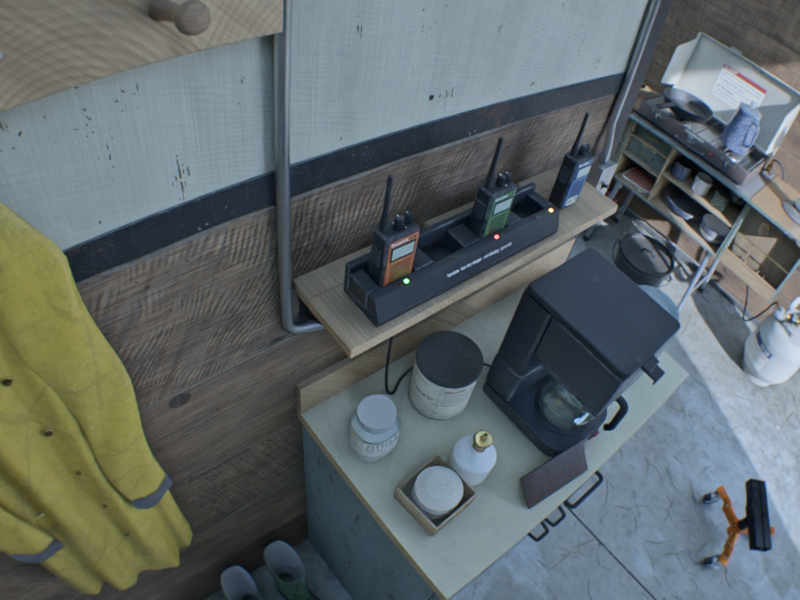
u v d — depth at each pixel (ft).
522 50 2.558
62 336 1.507
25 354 1.465
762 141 7.200
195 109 1.702
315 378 3.337
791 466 6.886
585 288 3.018
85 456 1.943
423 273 2.540
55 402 1.672
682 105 7.585
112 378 1.775
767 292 7.084
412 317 2.556
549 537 5.995
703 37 7.391
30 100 1.244
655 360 2.741
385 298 2.425
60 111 1.388
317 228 2.497
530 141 3.172
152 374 2.402
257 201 2.144
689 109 7.537
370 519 3.379
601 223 10.156
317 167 2.232
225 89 1.725
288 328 2.765
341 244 2.689
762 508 5.561
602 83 3.241
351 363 3.454
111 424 1.895
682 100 7.725
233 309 2.487
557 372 3.048
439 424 3.562
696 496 6.485
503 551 3.018
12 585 2.695
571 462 3.357
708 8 7.263
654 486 6.557
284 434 3.657
